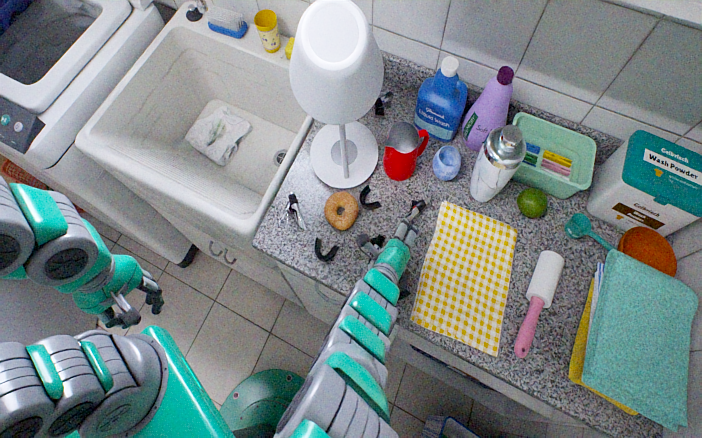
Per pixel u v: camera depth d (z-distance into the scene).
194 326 1.624
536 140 0.894
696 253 0.739
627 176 0.710
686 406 0.594
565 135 0.848
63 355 0.565
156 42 1.080
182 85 1.225
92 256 0.430
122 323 0.593
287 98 1.157
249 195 1.108
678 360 0.616
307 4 0.953
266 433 1.189
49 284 0.406
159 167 0.985
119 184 1.177
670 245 0.807
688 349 0.628
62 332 1.429
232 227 0.844
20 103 0.907
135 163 0.938
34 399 0.486
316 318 1.628
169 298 1.675
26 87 0.925
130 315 0.497
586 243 0.812
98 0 1.047
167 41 1.111
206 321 1.632
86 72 0.983
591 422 0.677
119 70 1.048
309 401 0.266
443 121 0.860
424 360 1.469
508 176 0.733
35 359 0.525
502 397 1.412
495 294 0.768
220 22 1.053
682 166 0.710
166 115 1.201
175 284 1.700
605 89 0.763
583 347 0.704
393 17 0.864
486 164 0.729
